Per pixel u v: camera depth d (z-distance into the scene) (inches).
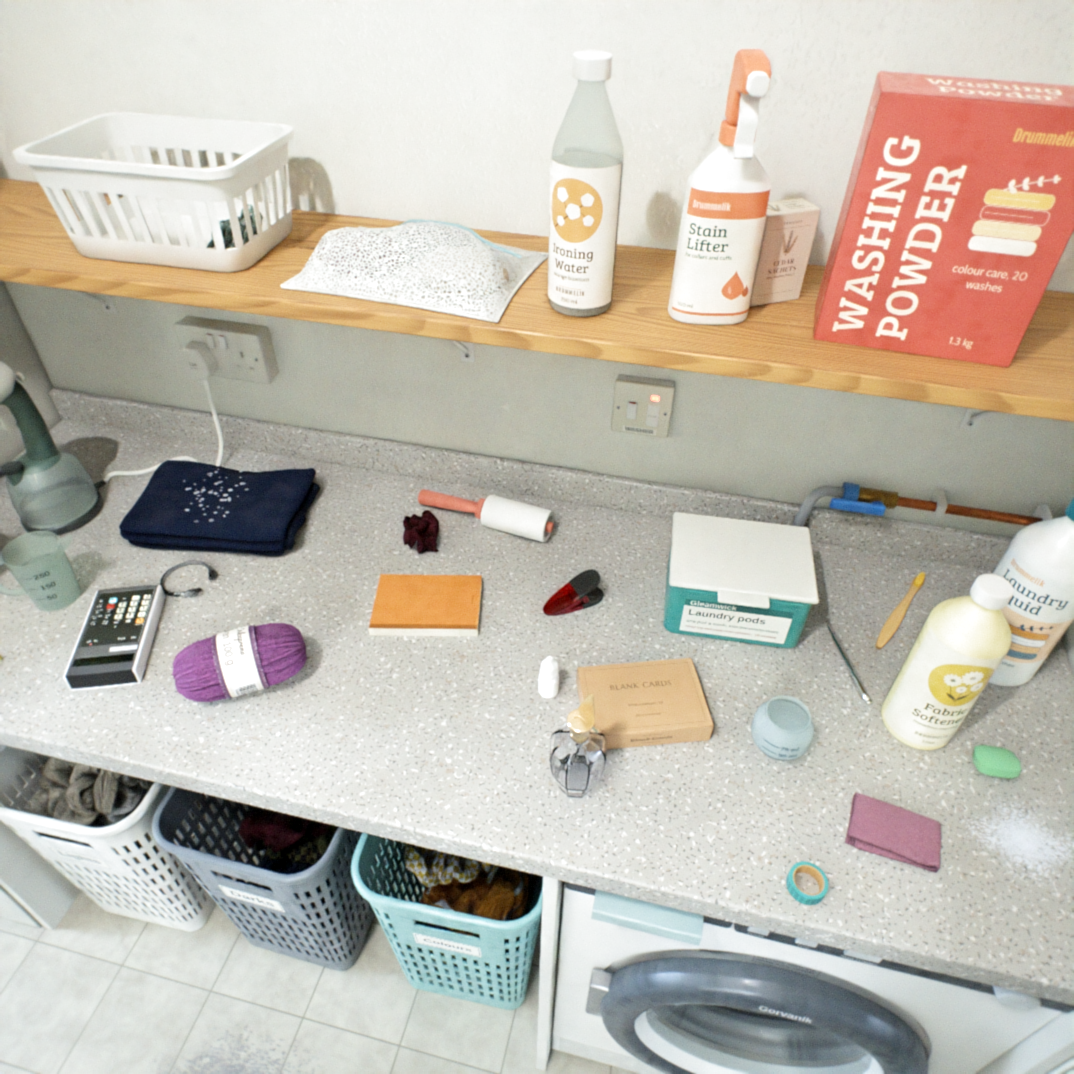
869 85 32.53
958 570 46.29
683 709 37.06
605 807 34.53
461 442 50.14
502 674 39.94
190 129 37.99
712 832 33.74
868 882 32.22
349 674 39.77
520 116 36.48
